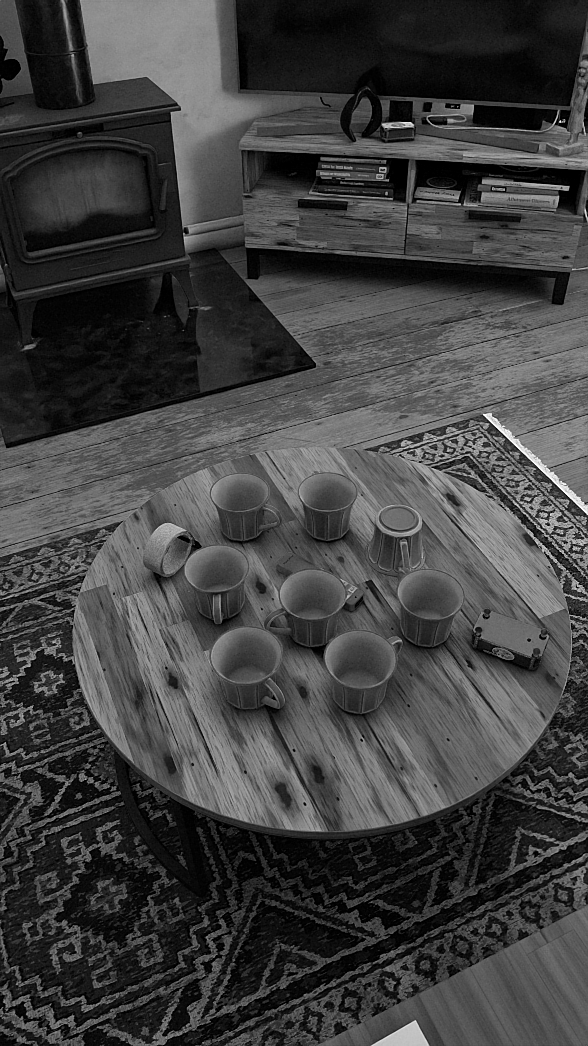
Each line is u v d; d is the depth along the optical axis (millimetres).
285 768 1132
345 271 3058
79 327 2746
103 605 1356
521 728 1173
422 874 1396
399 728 1177
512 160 2555
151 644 1295
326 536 1440
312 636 1258
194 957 1301
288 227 2850
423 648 1282
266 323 2746
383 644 1184
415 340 2688
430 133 2694
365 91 2590
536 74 2549
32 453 2277
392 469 1603
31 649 1764
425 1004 762
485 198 2703
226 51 2753
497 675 1242
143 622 1328
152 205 2564
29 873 1404
